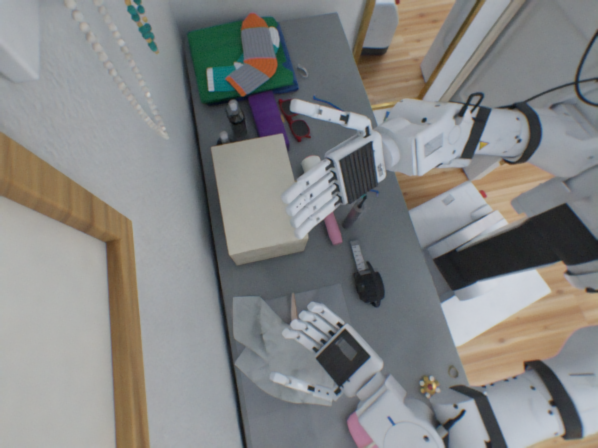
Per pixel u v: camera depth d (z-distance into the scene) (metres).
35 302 0.154
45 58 0.229
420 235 1.275
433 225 1.288
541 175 1.776
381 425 0.443
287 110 0.868
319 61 0.936
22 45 0.179
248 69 0.850
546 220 0.662
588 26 1.031
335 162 0.427
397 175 1.770
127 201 0.324
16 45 0.173
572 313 1.551
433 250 1.060
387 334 0.707
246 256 0.682
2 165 0.135
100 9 0.242
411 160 0.446
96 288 0.210
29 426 0.137
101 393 0.192
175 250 0.463
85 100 0.277
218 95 0.845
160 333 0.340
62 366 0.164
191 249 0.566
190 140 0.794
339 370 0.516
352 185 0.451
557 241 0.658
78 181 0.239
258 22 0.895
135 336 0.225
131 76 0.420
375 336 0.706
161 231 0.416
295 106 0.367
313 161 0.785
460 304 1.194
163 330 0.350
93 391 0.185
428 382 0.672
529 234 0.728
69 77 0.257
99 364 0.196
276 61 0.870
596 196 0.581
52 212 0.172
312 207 0.438
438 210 1.308
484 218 1.202
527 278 1.225
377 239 0.773
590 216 0.591
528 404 0.424
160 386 0.311
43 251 0.167
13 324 0.139
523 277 1.226
